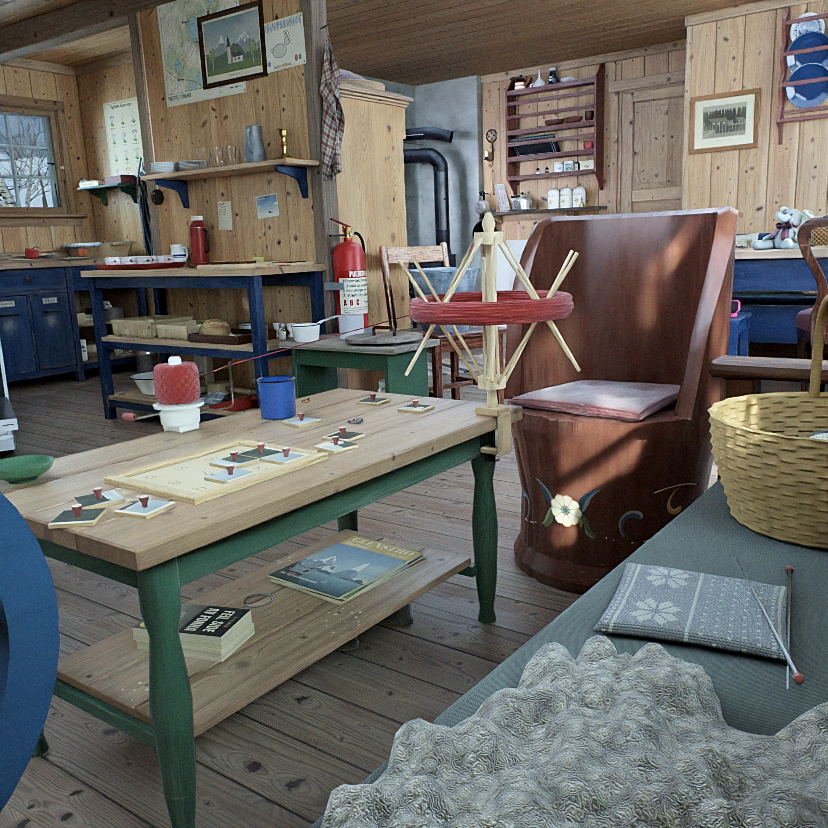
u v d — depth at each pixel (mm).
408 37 5554
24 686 668
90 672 1426
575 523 2002
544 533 2076
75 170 6151
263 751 1444
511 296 1838
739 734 691
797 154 5103
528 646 898
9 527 645
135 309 6073
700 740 679
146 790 1356
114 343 4197
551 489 2024
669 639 885
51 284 5445
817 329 1321
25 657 666
